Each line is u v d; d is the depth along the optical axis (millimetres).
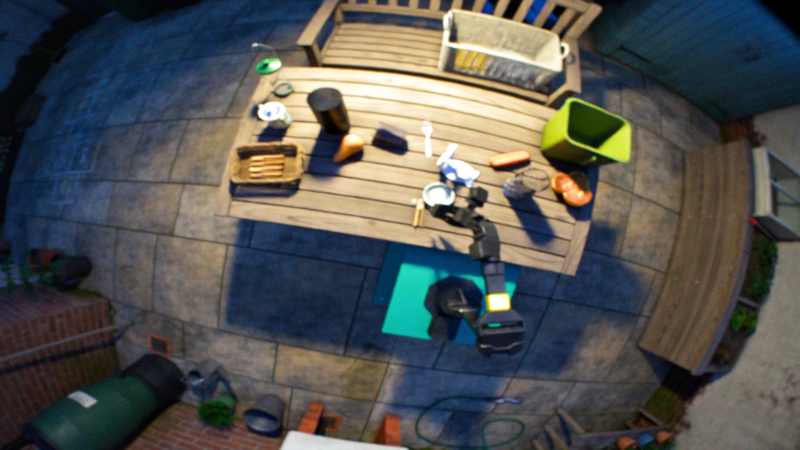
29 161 1498
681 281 1391
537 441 1846
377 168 821
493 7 1011
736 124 979
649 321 1616
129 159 1510
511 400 1762
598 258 1553
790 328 675
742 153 763
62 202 1592
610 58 1172
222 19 1209
